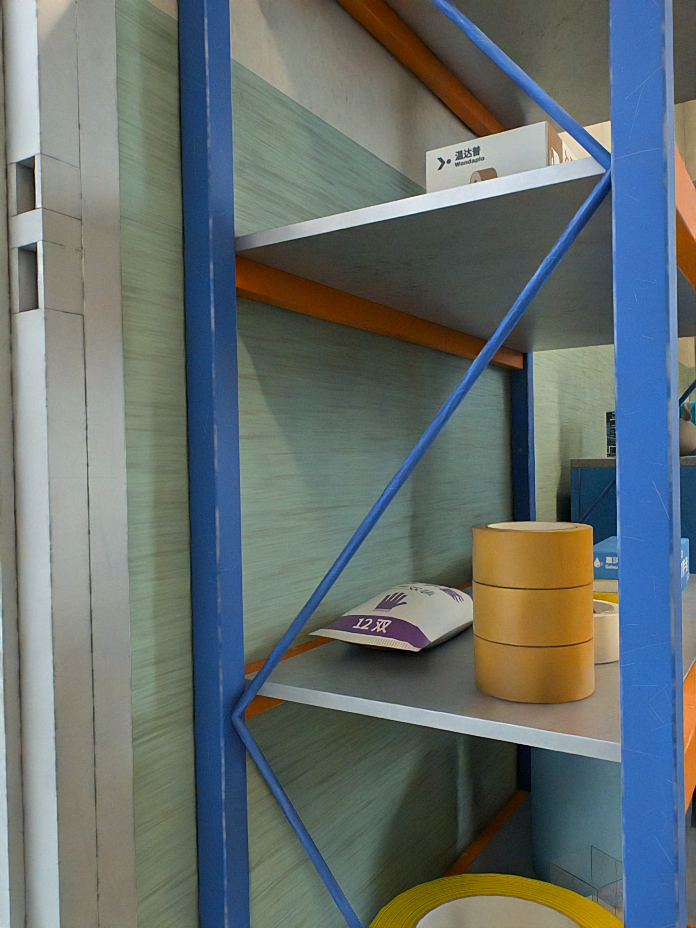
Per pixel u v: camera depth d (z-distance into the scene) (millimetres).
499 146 632
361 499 974
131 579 644
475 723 590
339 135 938
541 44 1088
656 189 479
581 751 547
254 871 780
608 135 2203
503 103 1266
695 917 1041
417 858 1098
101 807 600
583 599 631
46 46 564
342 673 723
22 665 582
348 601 944
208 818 693
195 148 685
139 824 648
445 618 816
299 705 852
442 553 1184
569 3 991
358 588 965
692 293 934
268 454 808
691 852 1211
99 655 600
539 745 564
